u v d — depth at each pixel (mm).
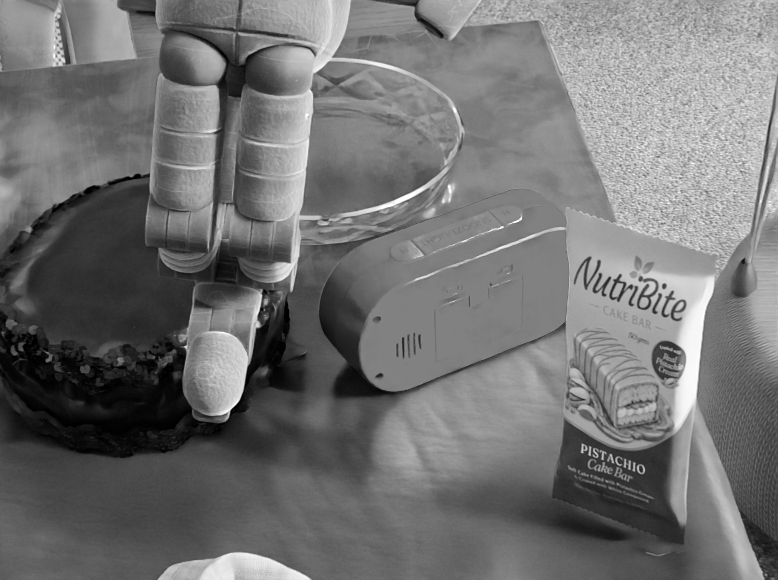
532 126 1321
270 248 702
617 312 927
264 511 1039
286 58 676
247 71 682
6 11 2004
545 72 1374
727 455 2048
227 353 747
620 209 2493
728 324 2049
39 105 1362
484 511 1034
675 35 2823
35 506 1046
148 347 1039
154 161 697
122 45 2254
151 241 705
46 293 1073
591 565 1001
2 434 1091
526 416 1091
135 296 1069
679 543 1006
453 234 1092
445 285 1078
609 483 997
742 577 985
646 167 2564
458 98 1351
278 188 693
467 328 1106
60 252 1103
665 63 2764
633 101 2689
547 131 1316
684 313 908
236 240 701
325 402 1106
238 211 701
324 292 1093
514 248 1090
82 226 1122
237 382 746
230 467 1067
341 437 1083
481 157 1294
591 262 926
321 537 1023
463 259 1077
